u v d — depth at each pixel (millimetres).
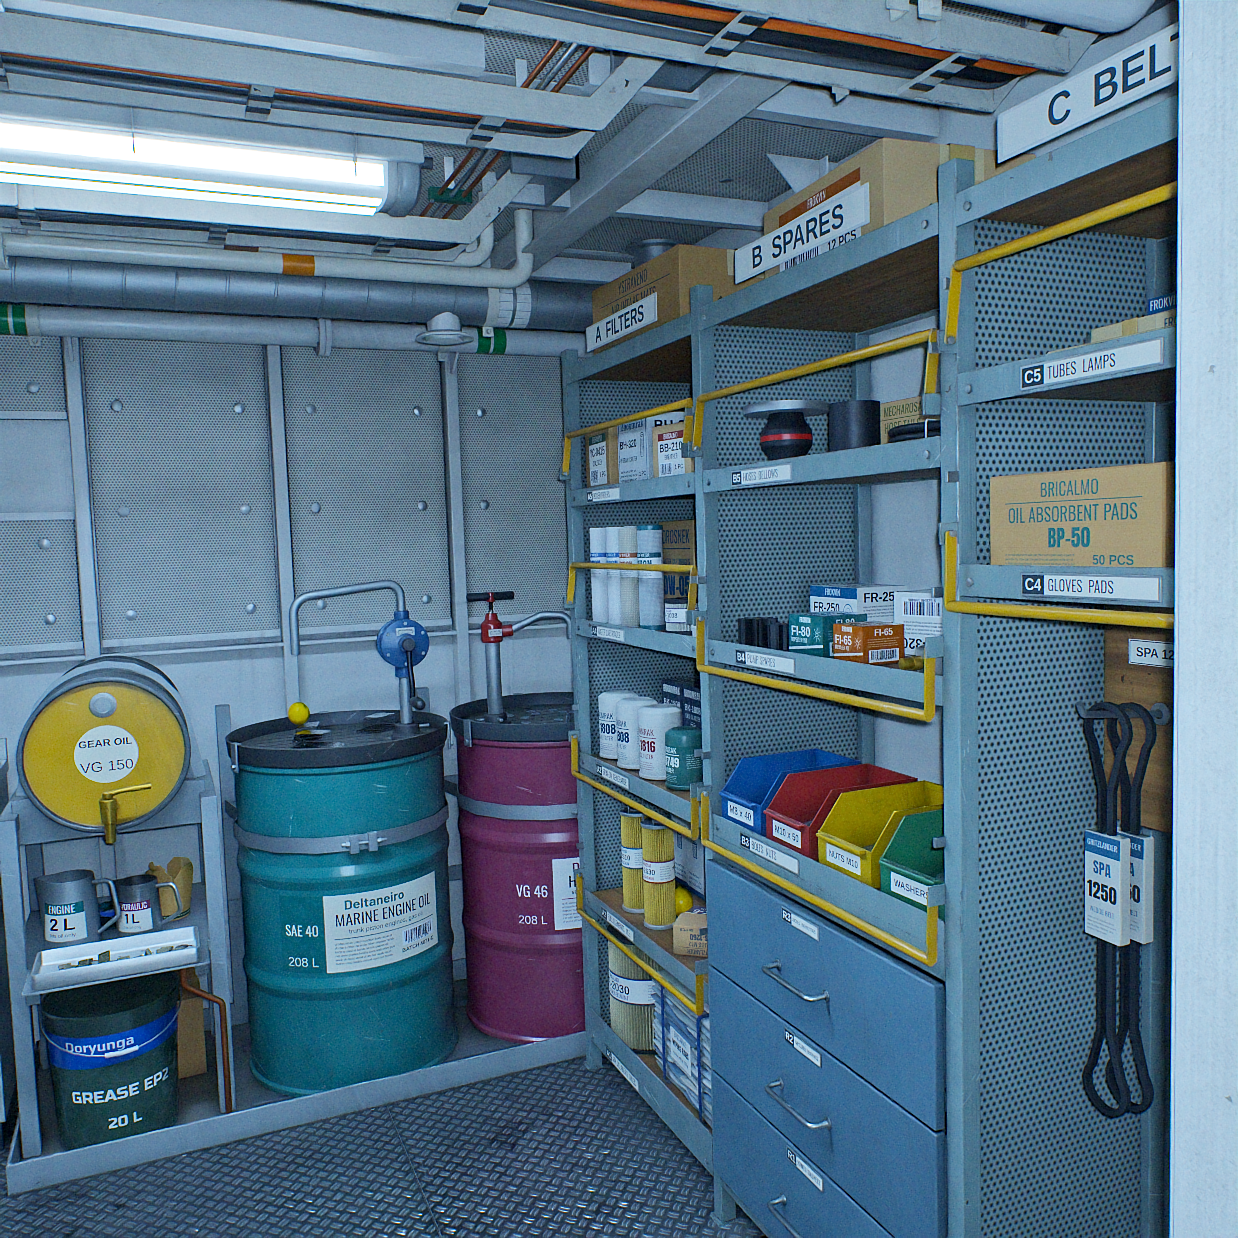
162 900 2820
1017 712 1540
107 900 3032
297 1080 2775
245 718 3297
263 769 2722
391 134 1567
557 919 2987
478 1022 3131
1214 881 754
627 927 2611
